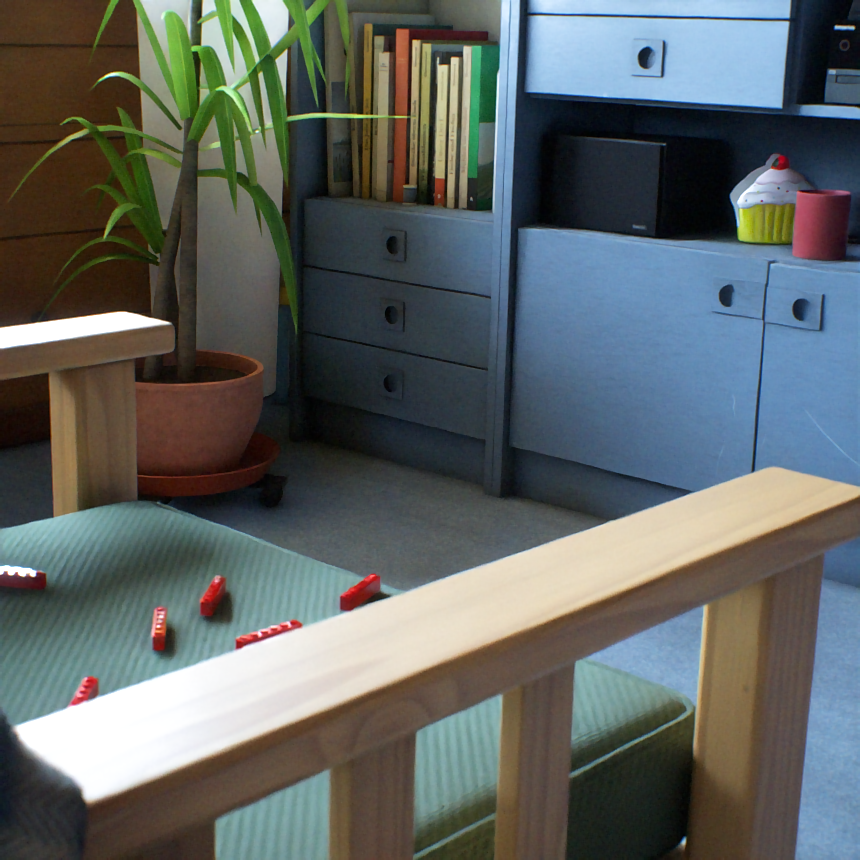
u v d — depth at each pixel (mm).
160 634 976
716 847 898
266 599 1067
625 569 745
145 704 585
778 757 887
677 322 2453
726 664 871
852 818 1659
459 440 2831
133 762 539
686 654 2081
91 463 1293
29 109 2874
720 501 856
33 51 2858
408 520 2605
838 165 2588
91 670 943
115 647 980
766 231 2489
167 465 2558
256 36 2446
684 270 2428
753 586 850
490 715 896
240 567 1123
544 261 2605
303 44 2368
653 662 2052
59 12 2884
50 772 502
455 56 2845
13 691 911
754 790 876
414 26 2981
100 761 539
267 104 2728
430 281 2779
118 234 3080
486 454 2743
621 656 2068
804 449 2344
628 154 2523
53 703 898
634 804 883
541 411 2664
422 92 2856
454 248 2729
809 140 2615
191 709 582
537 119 2619
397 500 2712
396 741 659
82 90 2954
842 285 2257
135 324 1296
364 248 2872
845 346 2271
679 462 2497
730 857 892
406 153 2896
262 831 766
